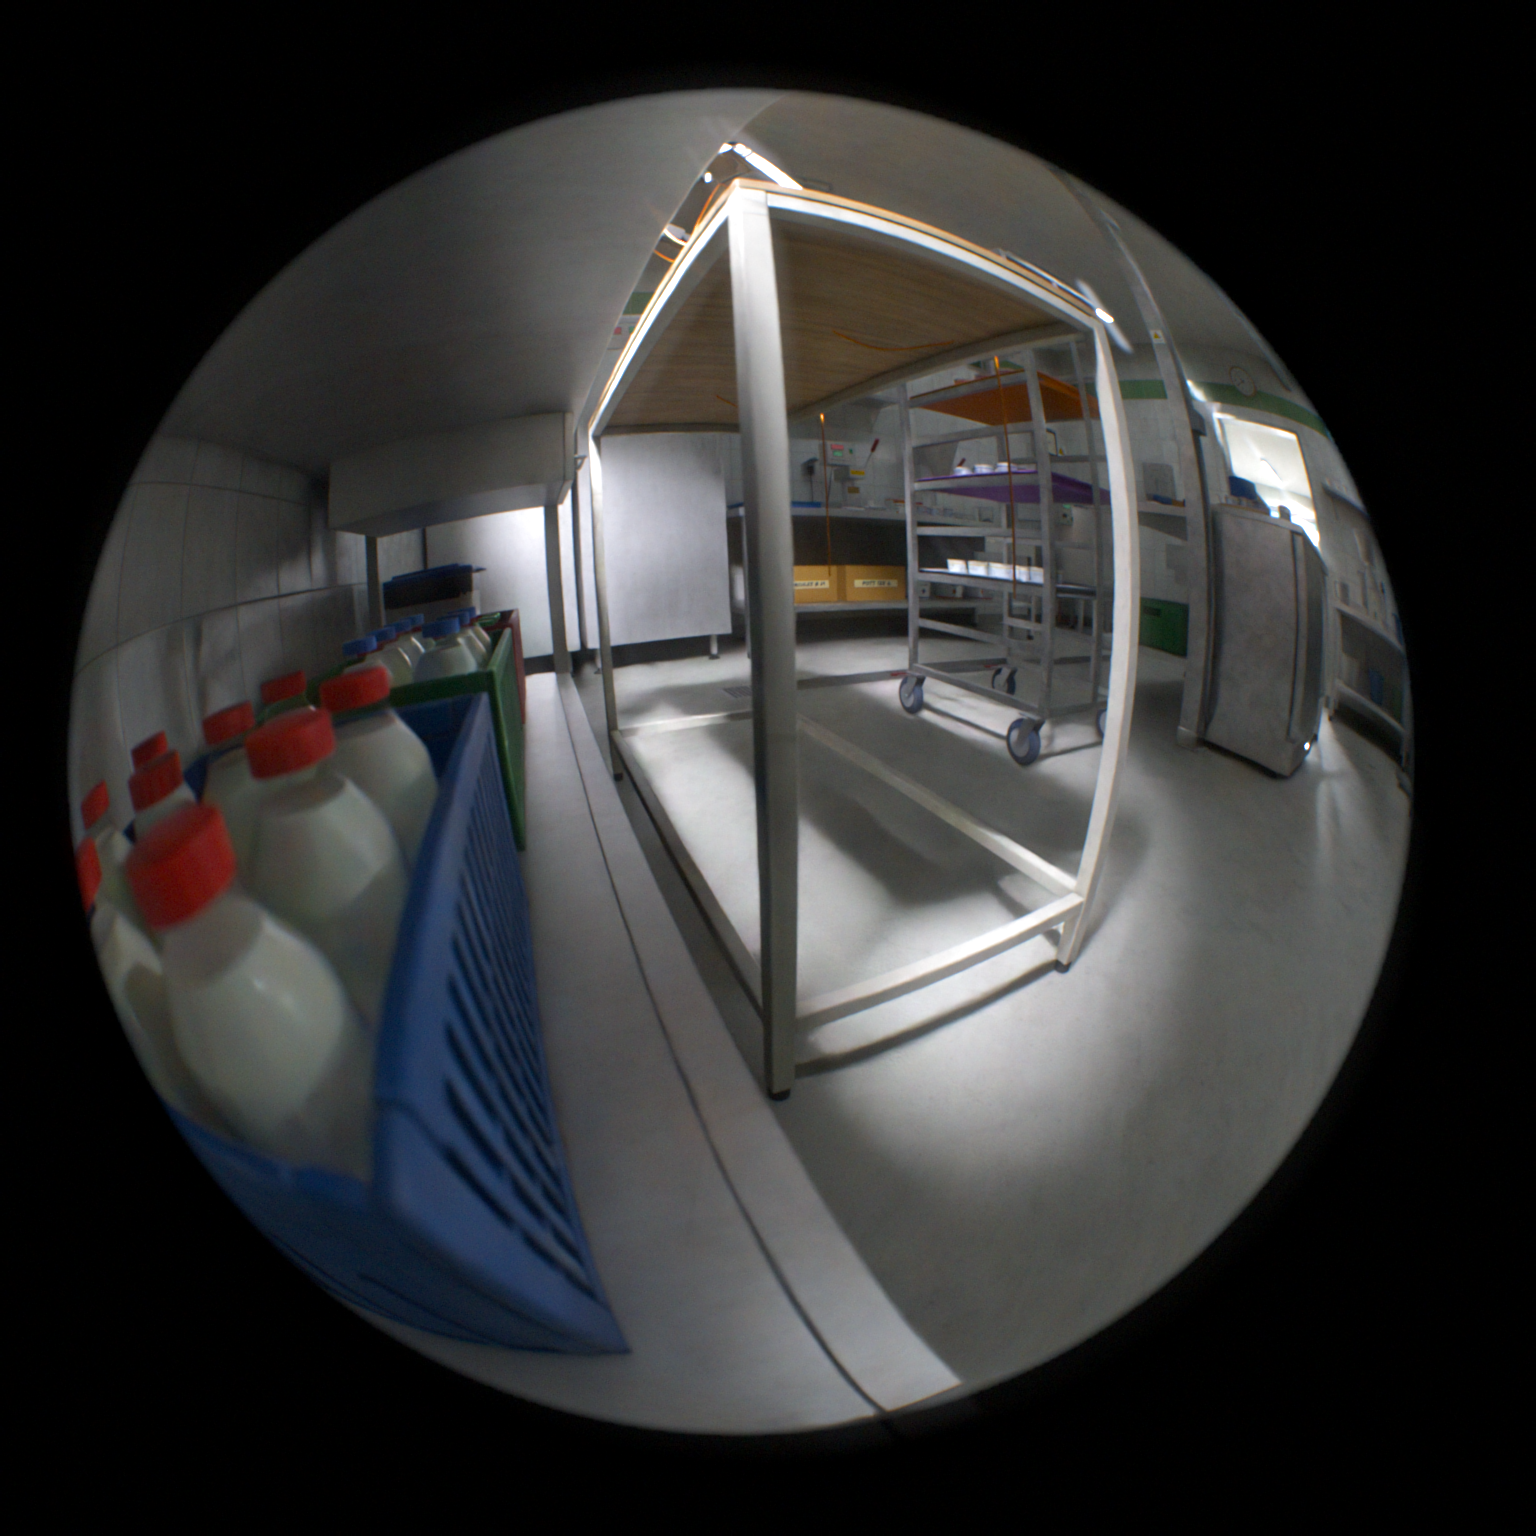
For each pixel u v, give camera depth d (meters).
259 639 0.695
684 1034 0.355
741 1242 0.202
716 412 1.139
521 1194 0.143
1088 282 1.996
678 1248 0.197
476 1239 0.076
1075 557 3.616
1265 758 1.218
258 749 0.143
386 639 0.587
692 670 2.732
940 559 3.888
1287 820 0.946
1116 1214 0.296
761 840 0.453
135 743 0.302
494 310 0.417
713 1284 0.175
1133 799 1.191
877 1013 0.680
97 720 0.198
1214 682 1.410
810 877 1.008
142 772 0.122
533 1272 0.095
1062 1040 0.573
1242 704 1.298
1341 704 1.898
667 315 0.520
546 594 2.494
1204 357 2.023
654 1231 0.208
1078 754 1.499
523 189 0.187
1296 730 1.087
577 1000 0.385
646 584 2.638
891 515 2.888
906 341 0.643
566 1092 0.301
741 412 0.349
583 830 0.647
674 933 0.465
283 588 0.790
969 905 0.885
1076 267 1.847
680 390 0.937
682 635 2.775
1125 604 0.519
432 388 0.611
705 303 0.529
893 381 0.803
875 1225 0.383
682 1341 0.136
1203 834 0.980
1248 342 1.183
